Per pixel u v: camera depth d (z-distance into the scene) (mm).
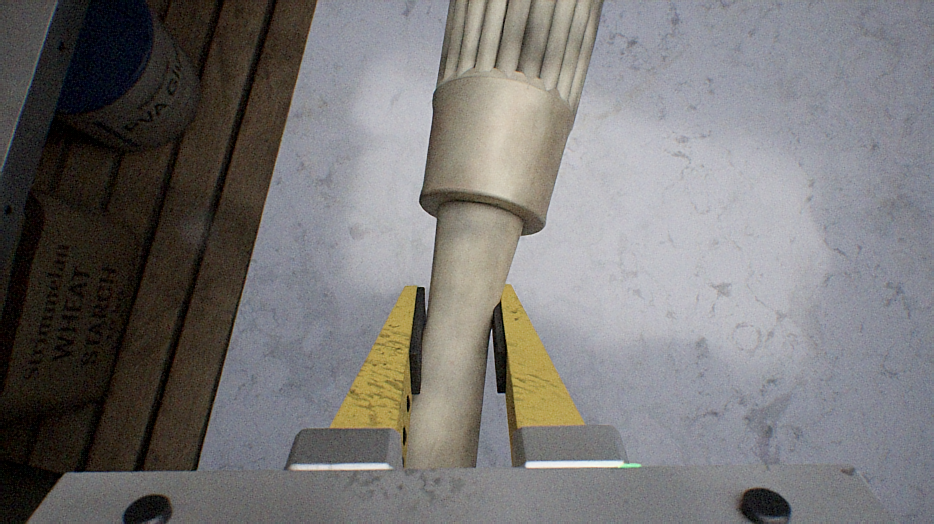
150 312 1041
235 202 1064
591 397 401
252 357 397
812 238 416
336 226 407
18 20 398
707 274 412
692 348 406
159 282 1047
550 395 127
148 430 1034
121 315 1016
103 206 1067
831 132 424
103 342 965
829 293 413
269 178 1070
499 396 399
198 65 1091
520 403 125
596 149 418
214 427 392
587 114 420
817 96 427
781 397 405
